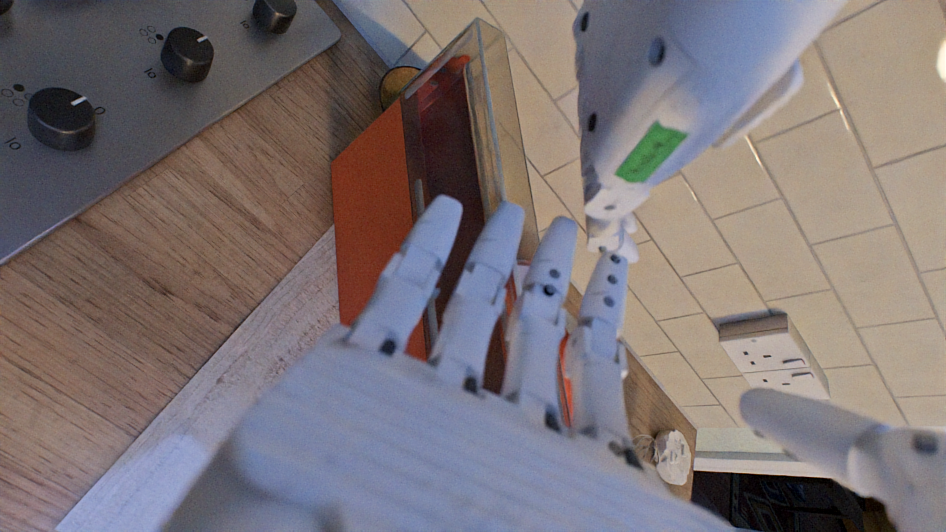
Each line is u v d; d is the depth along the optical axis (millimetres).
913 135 408
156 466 318
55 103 304
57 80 335
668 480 724
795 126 441
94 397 307
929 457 74
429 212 139
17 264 299
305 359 61
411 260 129
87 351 311
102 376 312
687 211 551
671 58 97
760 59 91
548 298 141
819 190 473
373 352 84
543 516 51
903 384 602
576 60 165
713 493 2694
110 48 364
